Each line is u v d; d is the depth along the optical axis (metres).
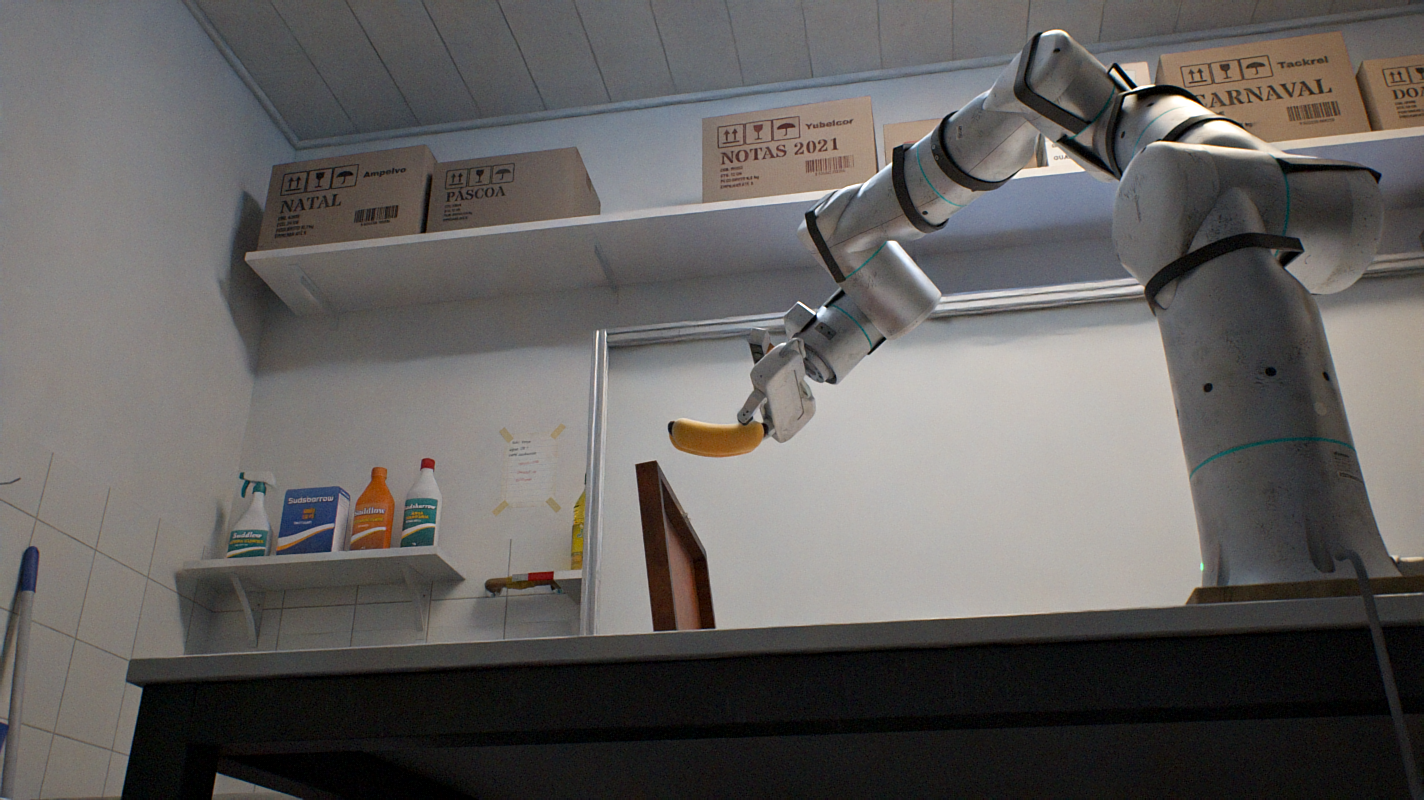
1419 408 2.169
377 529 3.000
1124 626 0.838
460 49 3.412
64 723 2.556
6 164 2.527
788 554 2.275
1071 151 1.423
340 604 3.076
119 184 2.898
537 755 1.257
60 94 2.712
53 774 2.512
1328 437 0.921
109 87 2.889
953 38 3.372
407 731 0.915
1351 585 0.833
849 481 2.315
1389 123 2.812
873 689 0.862
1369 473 2.136
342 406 3.344
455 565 2.977
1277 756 1.254
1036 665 0.848
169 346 3.047
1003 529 2.218
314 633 3.055
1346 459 0.919
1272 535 0.893
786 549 2.280
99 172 2.827
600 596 2.311
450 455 3.214
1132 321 2.347
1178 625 0.832
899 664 0.866
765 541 2.295
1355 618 0.812
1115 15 3.289
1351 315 2.268
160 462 2.972
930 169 1.531
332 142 3.751
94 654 2.666
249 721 0.942
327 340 3.451
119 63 2.935
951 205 1.554
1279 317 0.964
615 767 1.321
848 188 1.659
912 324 1.686
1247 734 1.150
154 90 3.069
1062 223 3.081
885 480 2.302
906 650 0.870
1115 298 2.363
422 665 0.925
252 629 3.067
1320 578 0.854
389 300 3.428
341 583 3.070
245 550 3.044
